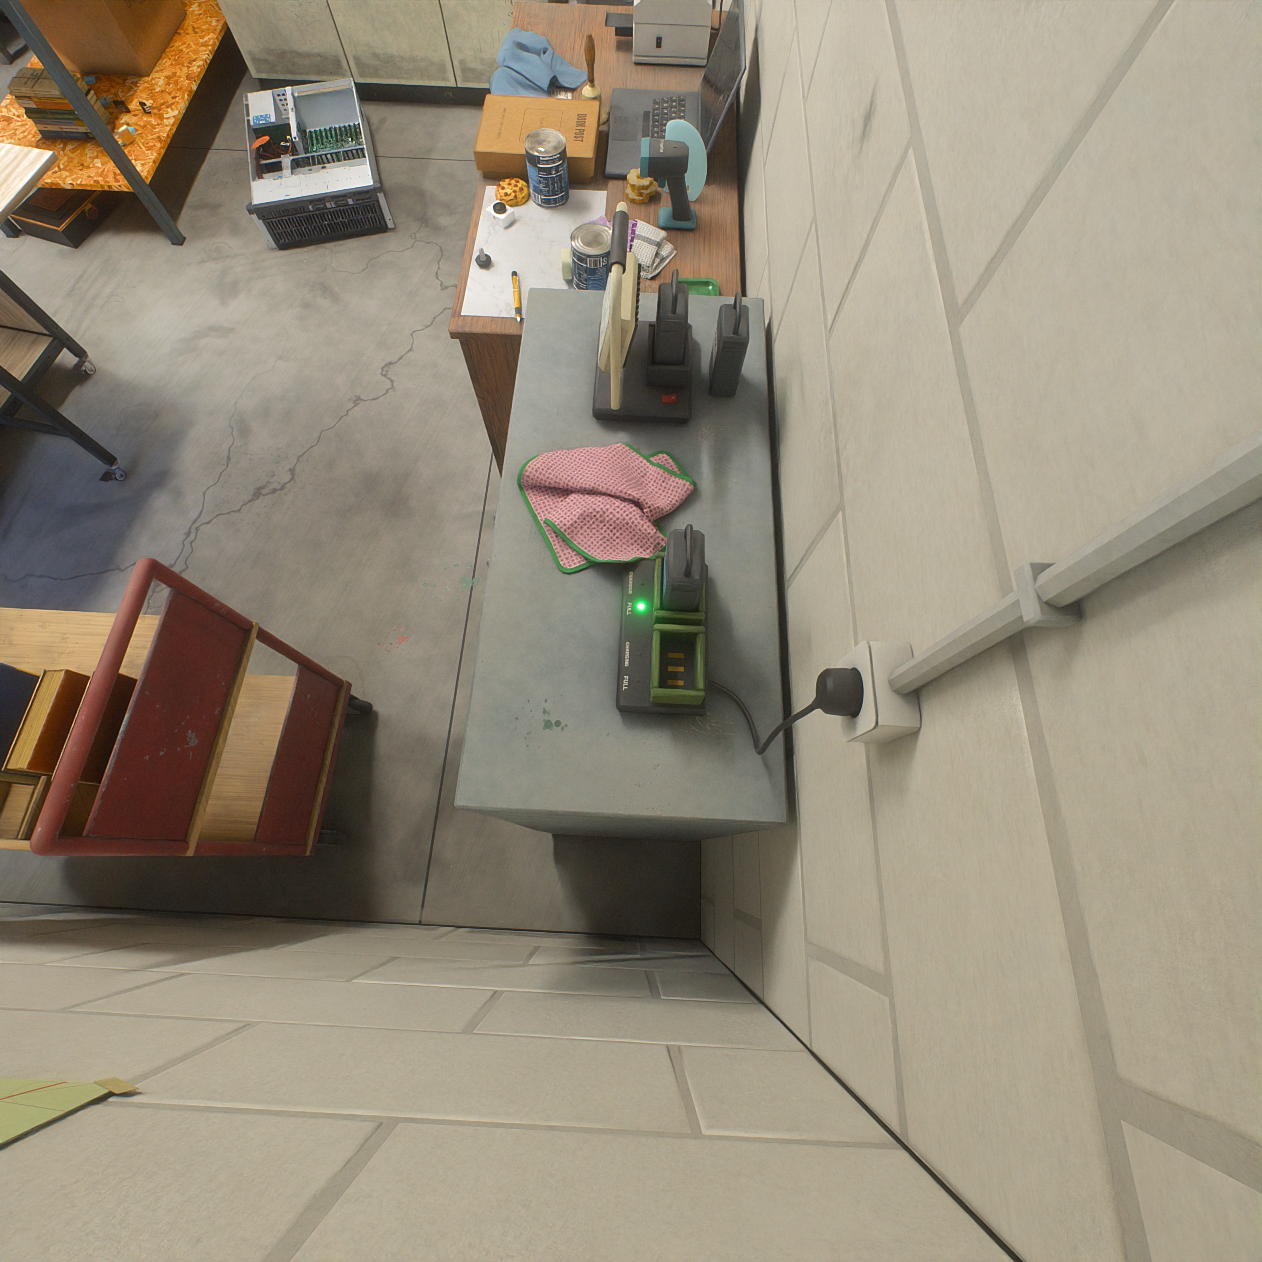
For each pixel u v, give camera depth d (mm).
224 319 2207
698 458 904
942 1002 398
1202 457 235
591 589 824
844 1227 337
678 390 913
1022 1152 315
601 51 1567
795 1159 411
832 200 724
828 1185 380
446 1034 641
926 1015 418
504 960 1087
